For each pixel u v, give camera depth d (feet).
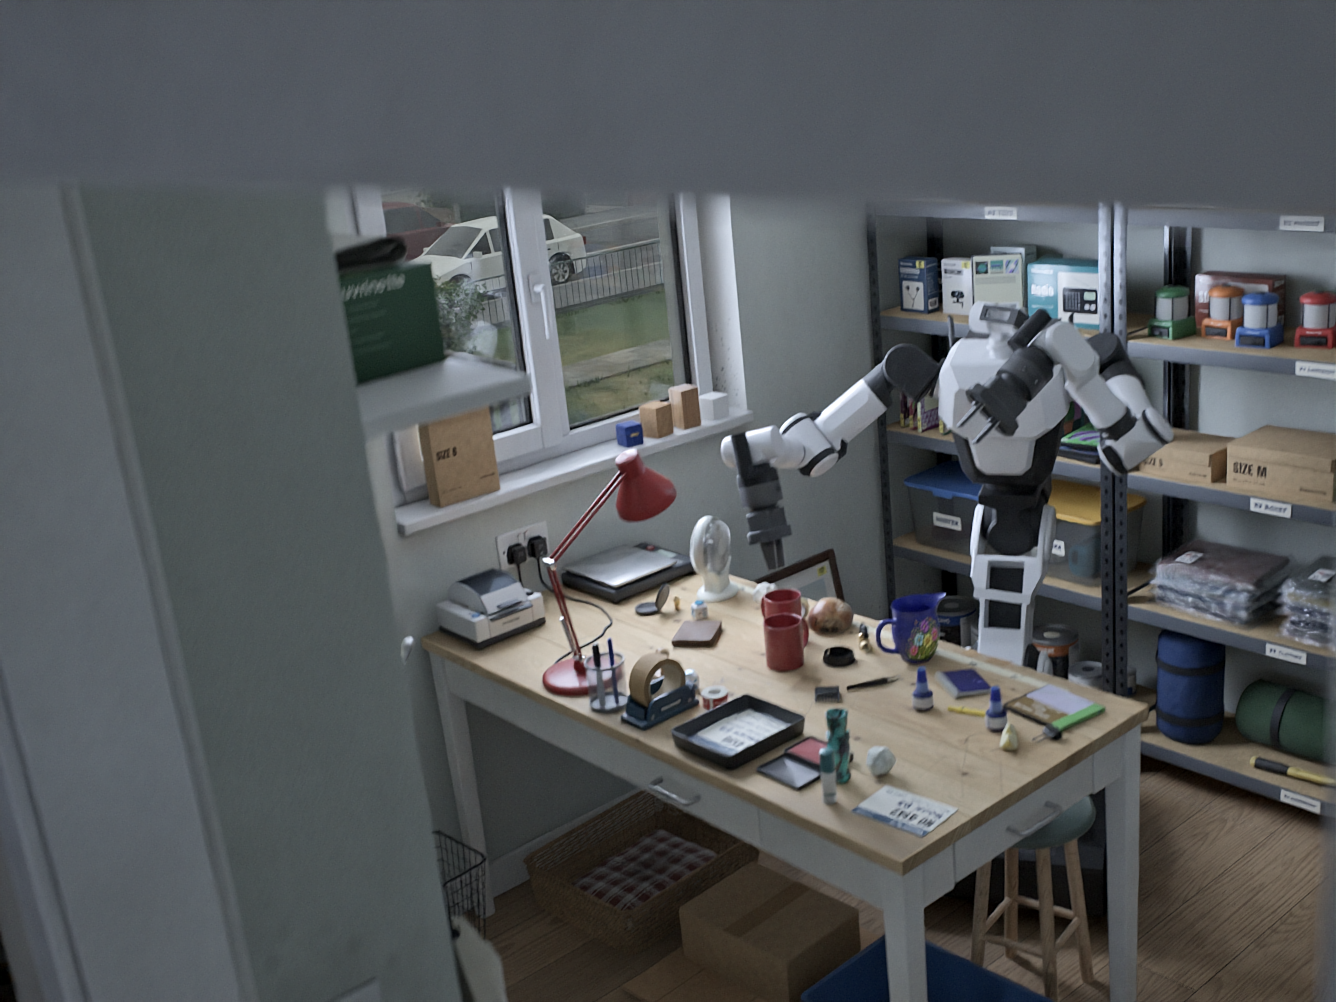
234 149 1.427
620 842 12.633
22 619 3.048
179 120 1.506
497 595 10.966
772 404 13.356
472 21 1.069
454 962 4.582
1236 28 0.639
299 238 3.819
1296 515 11.144
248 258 3.739
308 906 4.197
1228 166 0.660
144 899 3.336
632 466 10.072
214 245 3.675
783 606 10.351
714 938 10.701
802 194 0.929
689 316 12.980
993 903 11.191
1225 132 0.656
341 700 4.148
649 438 12.537
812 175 0.857
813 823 8.139
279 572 3.952
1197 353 11.399
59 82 1.735
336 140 1.270
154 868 3.339
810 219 13.253
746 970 10.526
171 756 3.318
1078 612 14.290
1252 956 10.519
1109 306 11.876
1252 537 12.622
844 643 10.356
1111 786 9.189
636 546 12.366
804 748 8.840
